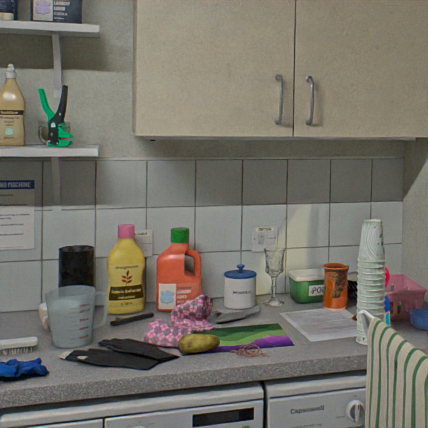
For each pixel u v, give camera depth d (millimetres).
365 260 2053
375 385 1289
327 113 2283
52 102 2305
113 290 2275
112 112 2365
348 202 2644
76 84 2326
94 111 2347
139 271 2304
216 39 2160
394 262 2711
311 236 2601
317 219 2606
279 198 2557
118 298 2276
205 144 2468
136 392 1786
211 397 1831
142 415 1775
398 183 2704
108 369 1829
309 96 2261
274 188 2549
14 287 2287
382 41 2334
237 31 2180
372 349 1306
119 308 2279
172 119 2127
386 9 2334
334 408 1938
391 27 2342
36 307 2310
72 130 2328
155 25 2101
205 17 2147
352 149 2643
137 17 2084
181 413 1805
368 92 2325
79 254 2229
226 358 1925
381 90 2339
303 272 2504
